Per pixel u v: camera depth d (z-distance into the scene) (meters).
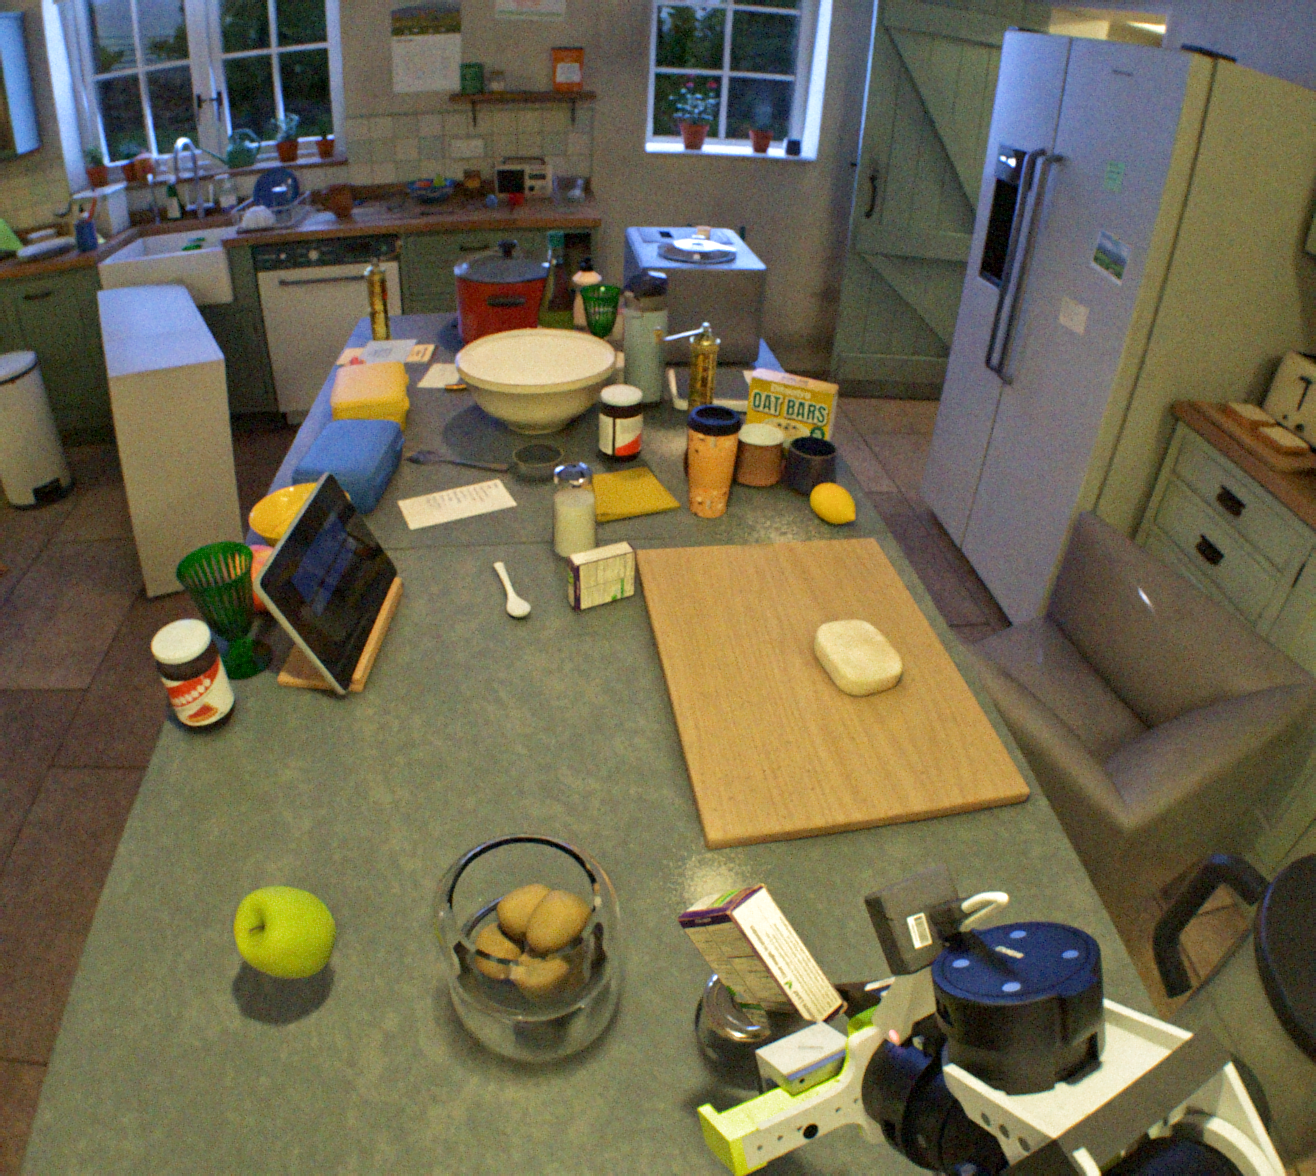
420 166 3.439
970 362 2.665
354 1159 0.537
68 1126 0.514
